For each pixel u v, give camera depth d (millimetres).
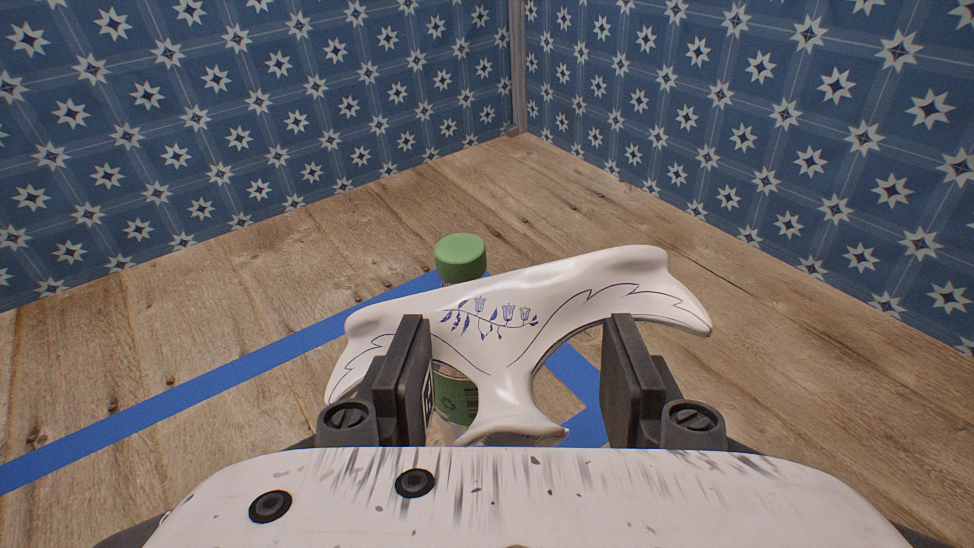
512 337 148
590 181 824
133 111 642
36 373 580
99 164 649
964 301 493
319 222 786
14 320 655
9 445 506
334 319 614
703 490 70
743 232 669
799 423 464
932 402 471
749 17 556
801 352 526
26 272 662
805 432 456
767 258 645
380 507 68
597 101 797
